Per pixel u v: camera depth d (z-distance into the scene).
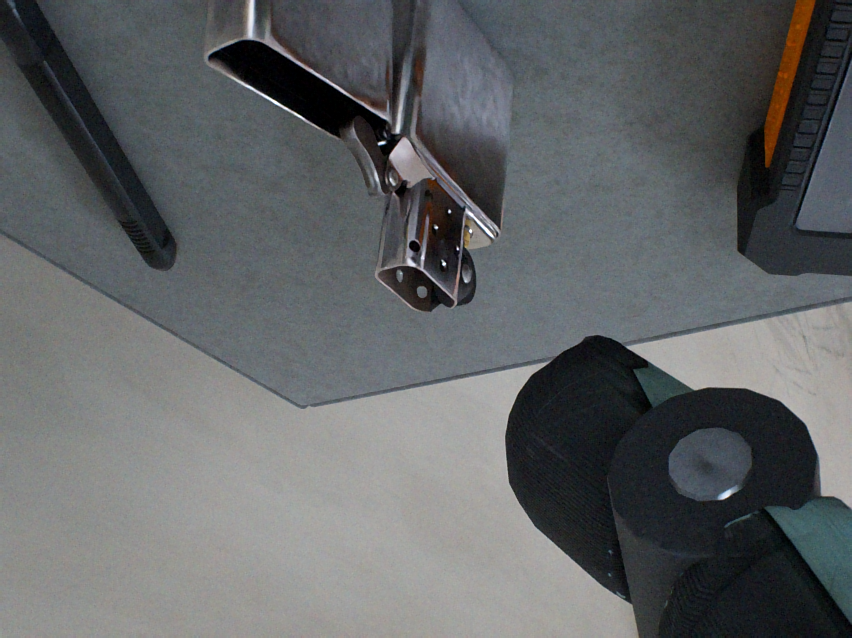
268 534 0.456
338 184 0.276
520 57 0.224
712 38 0.211
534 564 0.622
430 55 0.198
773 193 0.223
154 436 0.415
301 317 0.348
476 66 0.212
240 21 0.158
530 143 0.250
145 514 0.406
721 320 0.313
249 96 0.247
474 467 0.587
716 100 0.227
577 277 0.302
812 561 0.104
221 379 0.448
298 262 0.315
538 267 0.300
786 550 0.106
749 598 0.104
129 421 0.406
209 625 0.423
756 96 0.224
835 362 1.189
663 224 0.272
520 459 0.138
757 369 0.974
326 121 0.188
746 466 0.116
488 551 0.586
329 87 0.190
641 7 0.206
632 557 0.118
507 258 0.298
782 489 0.113
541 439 0.135
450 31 0.205
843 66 0.185
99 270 0.337
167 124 0.261
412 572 0.531
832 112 0.198
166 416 0.421
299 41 0.165
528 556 0.618
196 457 0.430
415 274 0.204
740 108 0.228
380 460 0.524
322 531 0.483
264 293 0.336
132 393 0.409
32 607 0.360
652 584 0.117
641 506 0.117
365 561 0.504
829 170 0.213
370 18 0.182
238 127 0.259
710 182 0.254
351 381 0.390
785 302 0.299
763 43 0.210
